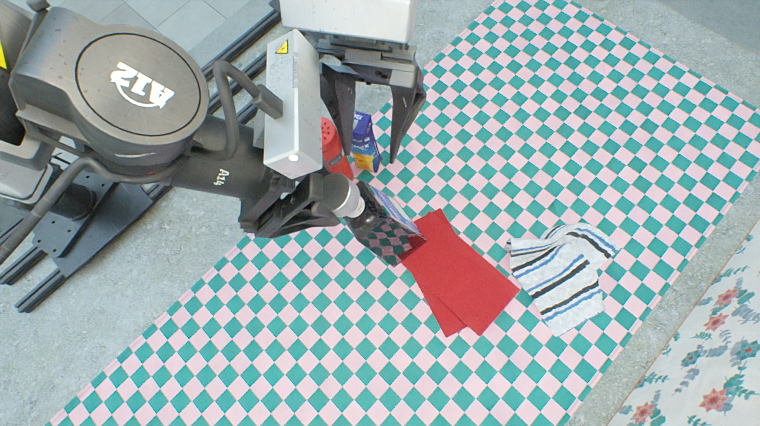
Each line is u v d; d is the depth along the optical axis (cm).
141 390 59.7
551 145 67.4
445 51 75.3
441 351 58.2
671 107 67.9
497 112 70.2
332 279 62.9
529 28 75.5
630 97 69.1
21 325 64.5
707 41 71.6
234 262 65.1
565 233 57.2
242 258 65.2
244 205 29.6
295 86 20.8
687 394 45.1
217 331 61.7
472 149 68.3
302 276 63.4
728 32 169.7
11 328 64.5
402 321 60.0
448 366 57.5
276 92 21.4
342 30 24.0
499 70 73.0
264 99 19.2
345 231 65.3
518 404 55.2
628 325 57.4
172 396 59.1
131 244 67.6
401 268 62.6
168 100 17.3
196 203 69.2
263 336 60.9
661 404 47.5
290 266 64.1
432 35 76.8
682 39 72.2
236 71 17.6
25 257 66.4
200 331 61.9
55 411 59.8
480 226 63.8
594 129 67.7
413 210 65.6
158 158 19.4
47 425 59.2
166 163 23.1
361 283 62.3
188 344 61.4
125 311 63.9
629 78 70.4
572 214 63.3
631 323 57.4
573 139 67.4
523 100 70.6
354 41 28.0
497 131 69.0
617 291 59.0
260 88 19.2
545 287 57.5
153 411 58.6
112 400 59.6
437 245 61.3
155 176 22.0
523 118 69.4
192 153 22.8
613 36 73.4
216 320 62.2
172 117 17.3
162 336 62.1
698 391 44.0
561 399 55.0
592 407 54.5
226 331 61.6
